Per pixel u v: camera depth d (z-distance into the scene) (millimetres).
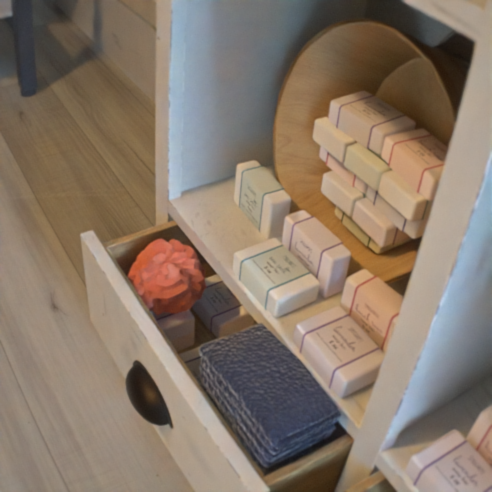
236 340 689
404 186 715
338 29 733
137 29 1619
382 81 858
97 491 863
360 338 686
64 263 1200
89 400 979
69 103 1641
